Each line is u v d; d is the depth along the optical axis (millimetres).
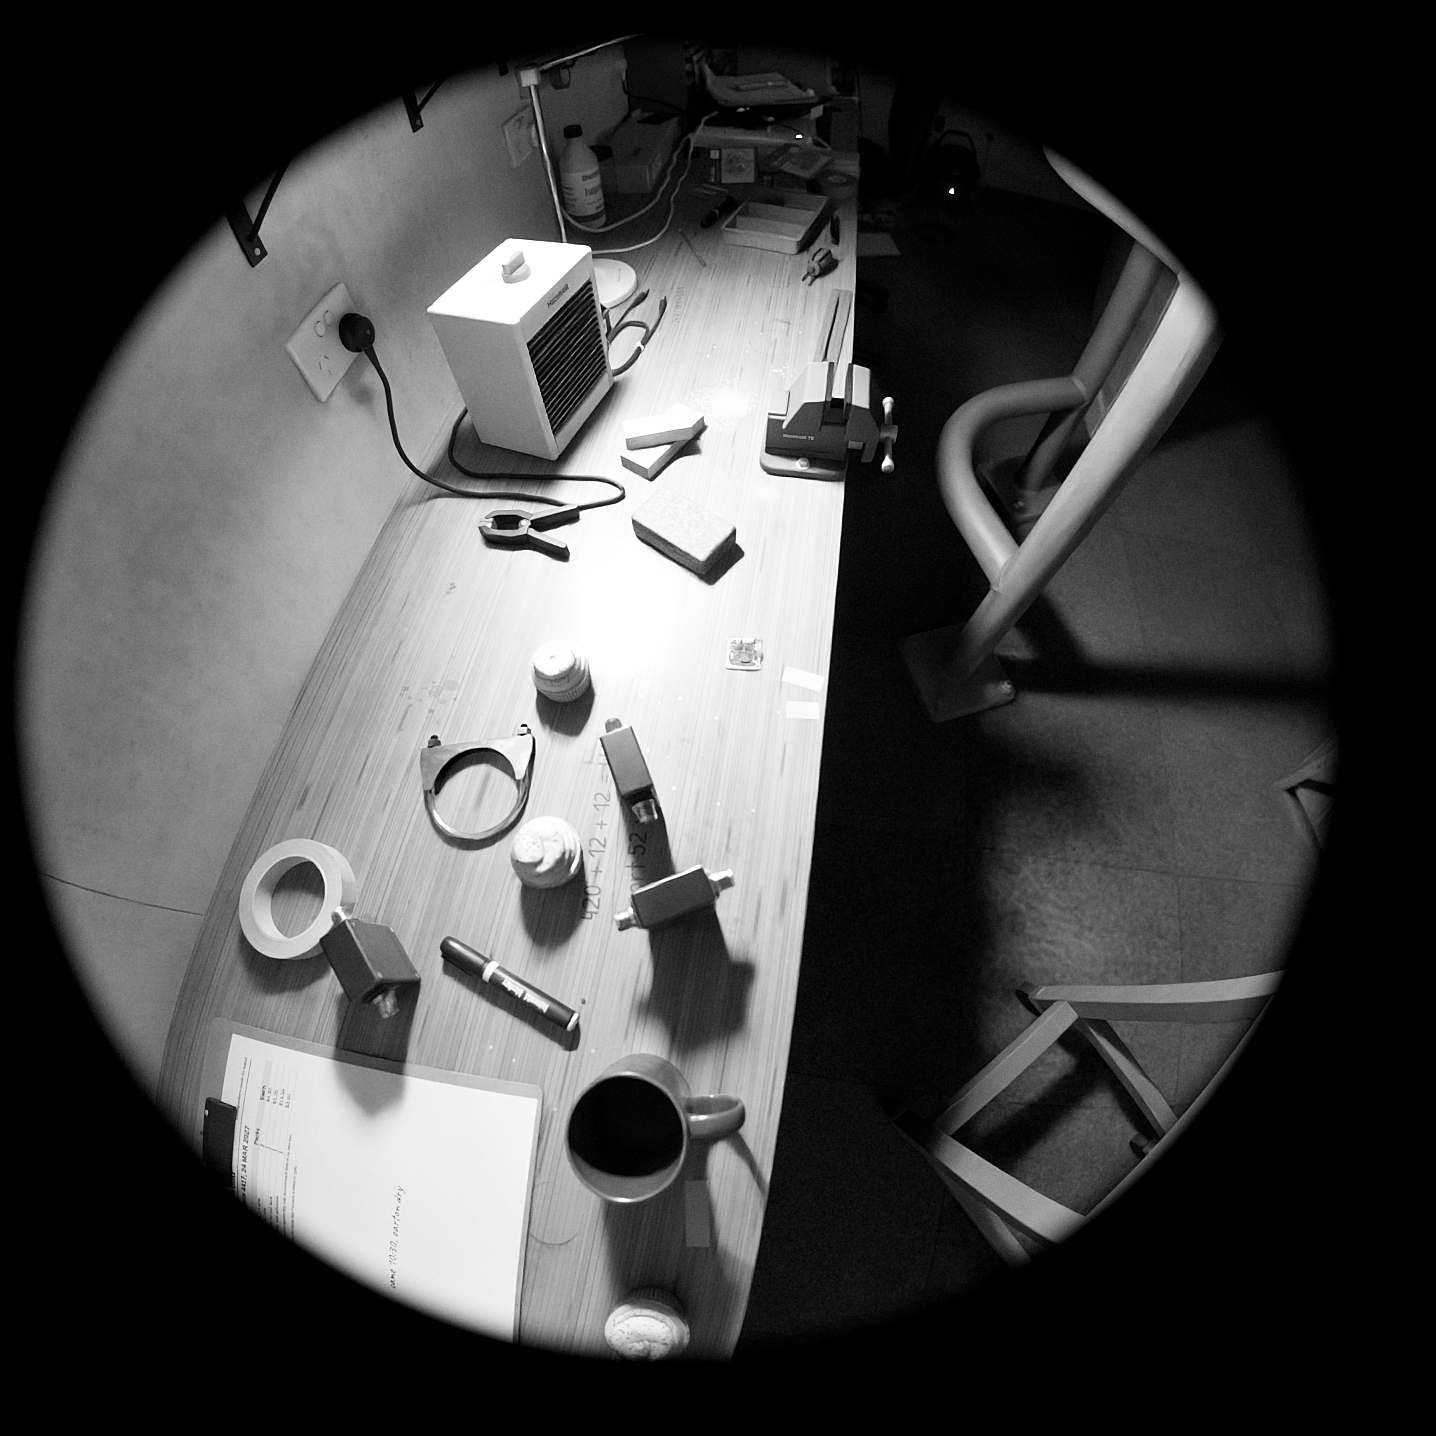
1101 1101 982
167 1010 469
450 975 485
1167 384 620
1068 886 1169
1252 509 1585
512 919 503
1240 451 1699
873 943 1153
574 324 654
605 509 702
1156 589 1473
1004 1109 999
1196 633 1407
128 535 397
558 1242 392
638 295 888
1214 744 1275
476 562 679
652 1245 389
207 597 484
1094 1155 938
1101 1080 1000
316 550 612
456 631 638
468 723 588
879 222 2387
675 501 661
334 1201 402
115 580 392
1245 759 1251
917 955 1137
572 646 565
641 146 1093
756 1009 461
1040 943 1125
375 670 623
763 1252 925
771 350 820
